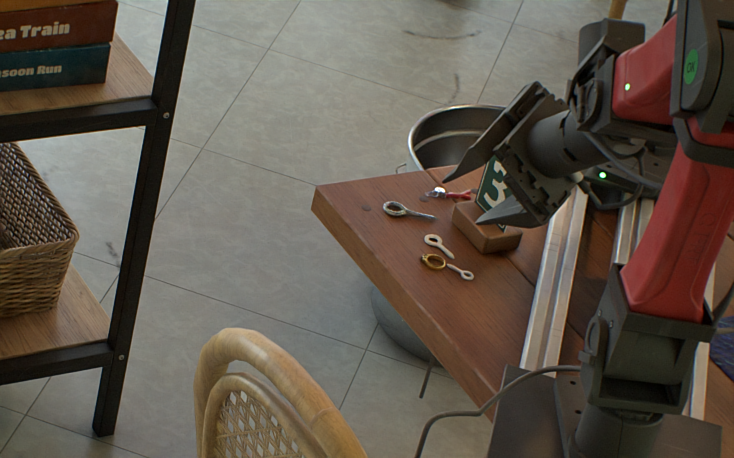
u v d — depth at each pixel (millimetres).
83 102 2447
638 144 1783
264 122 3549
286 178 3418
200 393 1770
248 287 3148
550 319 1865
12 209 2849
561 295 1890
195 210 3291
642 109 1656
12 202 2935
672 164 1547
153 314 3048
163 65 2444
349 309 3150
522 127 1854
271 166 3439
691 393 1810
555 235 1971
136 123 2472
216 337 1690
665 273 1561
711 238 1538
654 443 1726
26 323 2715
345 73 3740
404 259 1946
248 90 3627
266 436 1669
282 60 3736
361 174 3471
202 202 3313
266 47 3764
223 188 3358
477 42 3932
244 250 3226
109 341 2714
